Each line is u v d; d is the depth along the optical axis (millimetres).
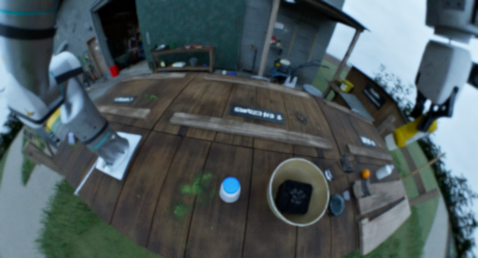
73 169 214
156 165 357
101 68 2659
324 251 222
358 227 258
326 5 754
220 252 228
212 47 2262
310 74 2773
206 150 425
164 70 2626
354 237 234
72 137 284
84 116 148
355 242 222
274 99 684
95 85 2471
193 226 265
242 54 2671
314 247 237
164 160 375
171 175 347
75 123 124
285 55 2512
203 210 300
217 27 2046
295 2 1415
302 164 320
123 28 3004
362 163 476
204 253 219
